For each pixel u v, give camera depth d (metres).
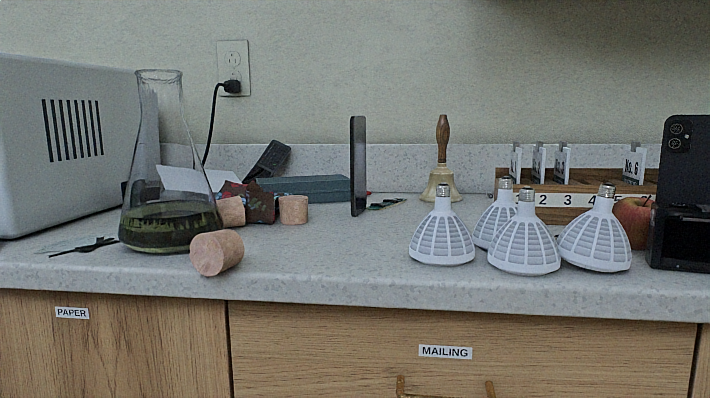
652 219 0.490
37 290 0.572
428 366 0.515
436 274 0.488
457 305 0.469
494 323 0.495
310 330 0.528
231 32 0.987
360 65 0.962
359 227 0.685
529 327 0.490
